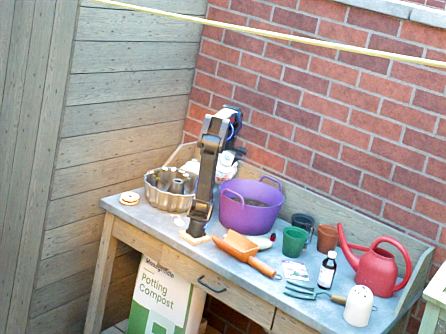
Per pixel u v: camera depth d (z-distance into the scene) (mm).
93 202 2369
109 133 2329
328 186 2344
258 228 2224
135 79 2361
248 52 2505
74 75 2105
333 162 2326
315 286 1982
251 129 2521
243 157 2552
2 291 2362
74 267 2390
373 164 2237
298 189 2379
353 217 2259
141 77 2386
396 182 2194
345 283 2046
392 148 2194
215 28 2589
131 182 2521
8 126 2288
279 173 2460
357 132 2264
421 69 2119
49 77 2150
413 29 2125
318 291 1914
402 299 1946
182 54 2554
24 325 2301
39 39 2165
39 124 2194
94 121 2246
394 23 2161
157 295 2350
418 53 2121
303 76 2373
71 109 2139
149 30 2347
